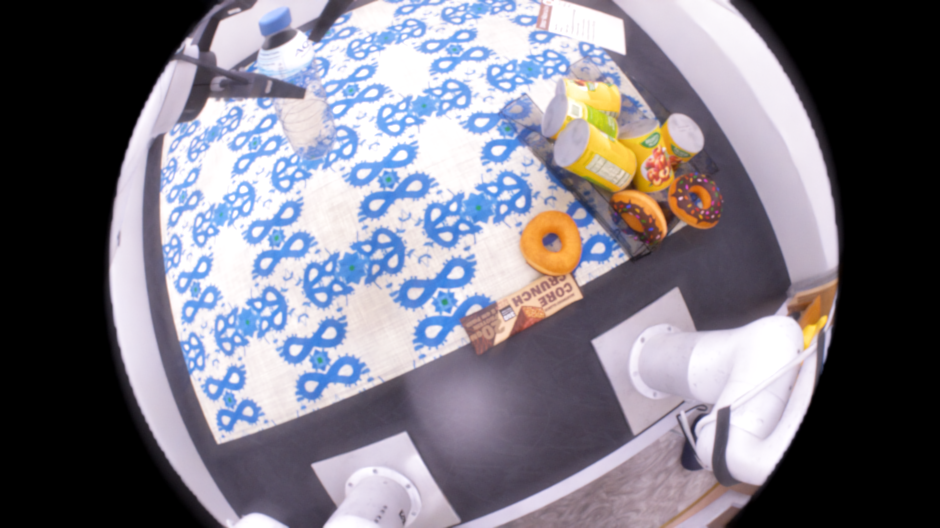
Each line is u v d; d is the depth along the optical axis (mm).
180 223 559
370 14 661
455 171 581
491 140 594
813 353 162
